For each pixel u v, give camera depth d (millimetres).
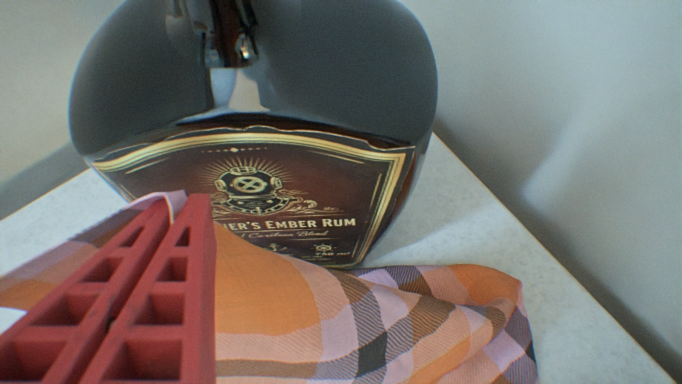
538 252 293
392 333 183
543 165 284
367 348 173
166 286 88
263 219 226
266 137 173
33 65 296
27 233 312
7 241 310
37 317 82
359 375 177
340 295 162
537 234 330
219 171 191
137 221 108
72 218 314
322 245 254
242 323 136
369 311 173
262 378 167
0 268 303
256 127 169
